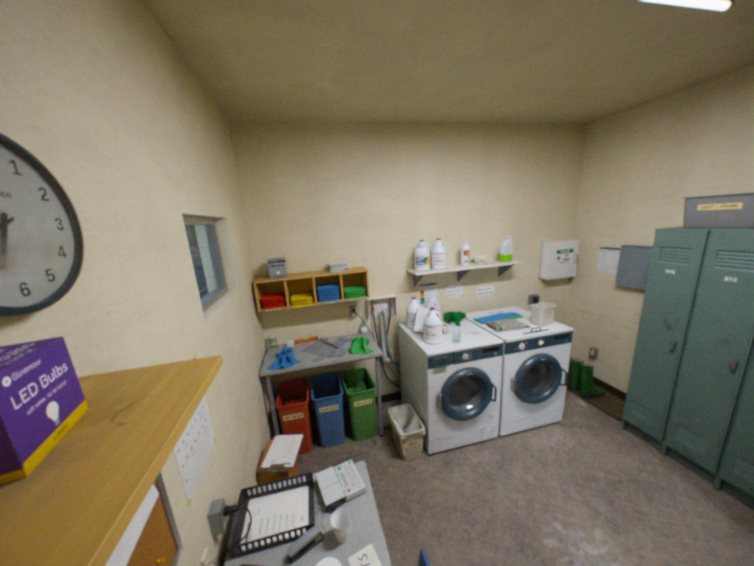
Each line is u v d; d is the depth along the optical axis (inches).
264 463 73.45
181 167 47.83
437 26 50.51
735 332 69.60
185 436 38.54
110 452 13.17
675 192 91.15
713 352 73.89
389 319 113.35
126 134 33.14
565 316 136.21
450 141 104.93
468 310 122.94
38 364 13.57
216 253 71.95
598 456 89.75
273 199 95.58
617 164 106.69
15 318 18.45
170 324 38.13
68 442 14.01
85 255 24.89
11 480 11.87
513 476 84.93
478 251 117.71
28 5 22.12
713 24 55.38
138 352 30.66
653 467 84.78
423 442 97.28
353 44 54.01
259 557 43.23
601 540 67.21
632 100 93.44
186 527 36.20
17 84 20.46
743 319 68.06
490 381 90.16
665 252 81.51
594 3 47.42
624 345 111.61
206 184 59.75
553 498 77.70
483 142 107.89
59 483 11.67
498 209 115.55
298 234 99.90
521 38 55.70
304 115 87.29
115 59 32.70
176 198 44.50
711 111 81.31
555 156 116.15
